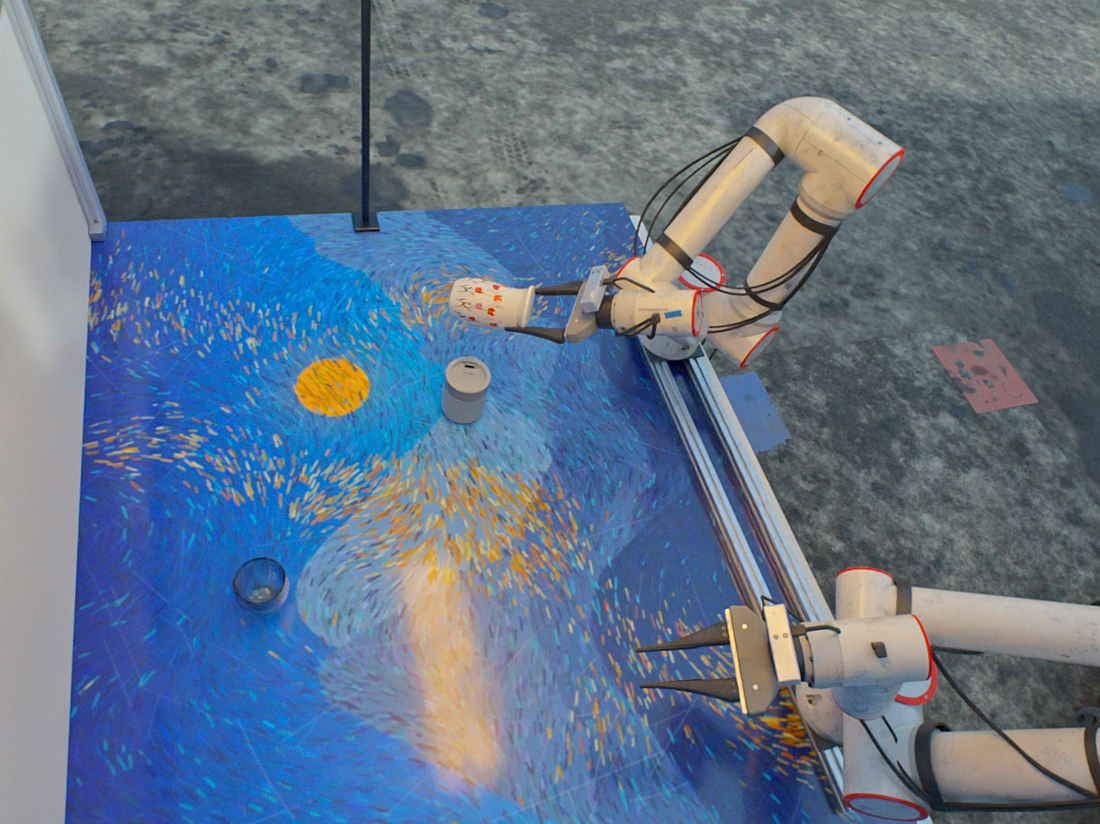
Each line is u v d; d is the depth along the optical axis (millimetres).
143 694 1182
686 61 4099
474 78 3623
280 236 1776
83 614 1230
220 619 1267
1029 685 2365
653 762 1273
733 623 968
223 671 1223
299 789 1150
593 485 1558
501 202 3159
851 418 2856
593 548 1477
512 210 1986
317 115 3242
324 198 2967
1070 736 967
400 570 1376
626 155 3512
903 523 2626
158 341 1549
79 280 1520
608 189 3346
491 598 1379
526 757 1239
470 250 1872
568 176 3343
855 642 911
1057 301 3528
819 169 1306
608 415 1667
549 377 1695
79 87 3052
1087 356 3340
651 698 1334
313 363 1593
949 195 3859
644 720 1310
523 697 1292
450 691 1274
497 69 3703
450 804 1179
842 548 2516
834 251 3412
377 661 1278
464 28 3851
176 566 1302
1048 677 2396
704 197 1365
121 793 1104
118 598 1254
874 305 3254
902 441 2842
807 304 3173
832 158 1280
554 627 1372
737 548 1505
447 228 1900
